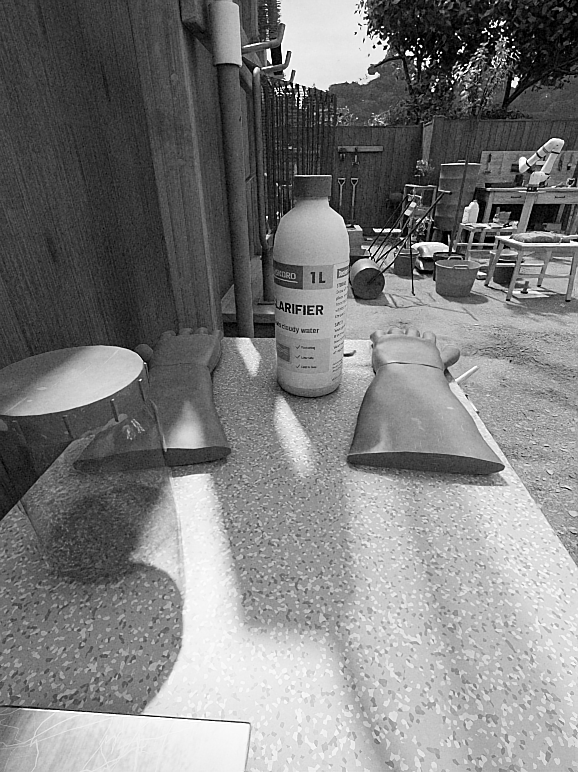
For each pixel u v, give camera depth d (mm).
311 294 416
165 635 238
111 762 171
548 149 5258
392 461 367
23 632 240
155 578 272
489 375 2434
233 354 602
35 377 237
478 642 234
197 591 263
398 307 3648
